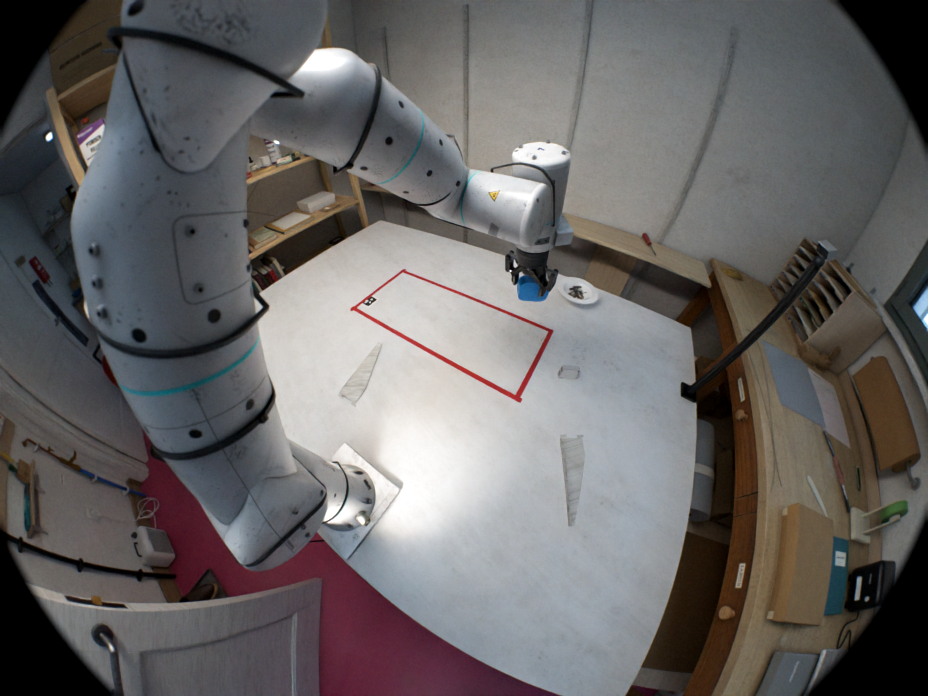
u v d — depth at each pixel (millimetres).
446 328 880
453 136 285
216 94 53
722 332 766
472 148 1346
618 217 1162
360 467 552
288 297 1027
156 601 377
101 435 681
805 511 198
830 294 445
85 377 763
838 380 416
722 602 233
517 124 1119
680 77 577
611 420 631
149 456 1026
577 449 581
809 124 312
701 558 566
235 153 84
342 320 917
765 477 316
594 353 793
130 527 578
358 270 1149
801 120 331
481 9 743
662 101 691
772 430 378
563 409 663
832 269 423
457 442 610
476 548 444
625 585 355
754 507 320
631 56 630
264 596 464
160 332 76
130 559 428
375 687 479
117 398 1041
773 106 392
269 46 56
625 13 503
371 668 543
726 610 200
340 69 130
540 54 812
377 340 846
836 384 409
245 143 89
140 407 79
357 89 145
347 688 455
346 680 484
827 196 403
